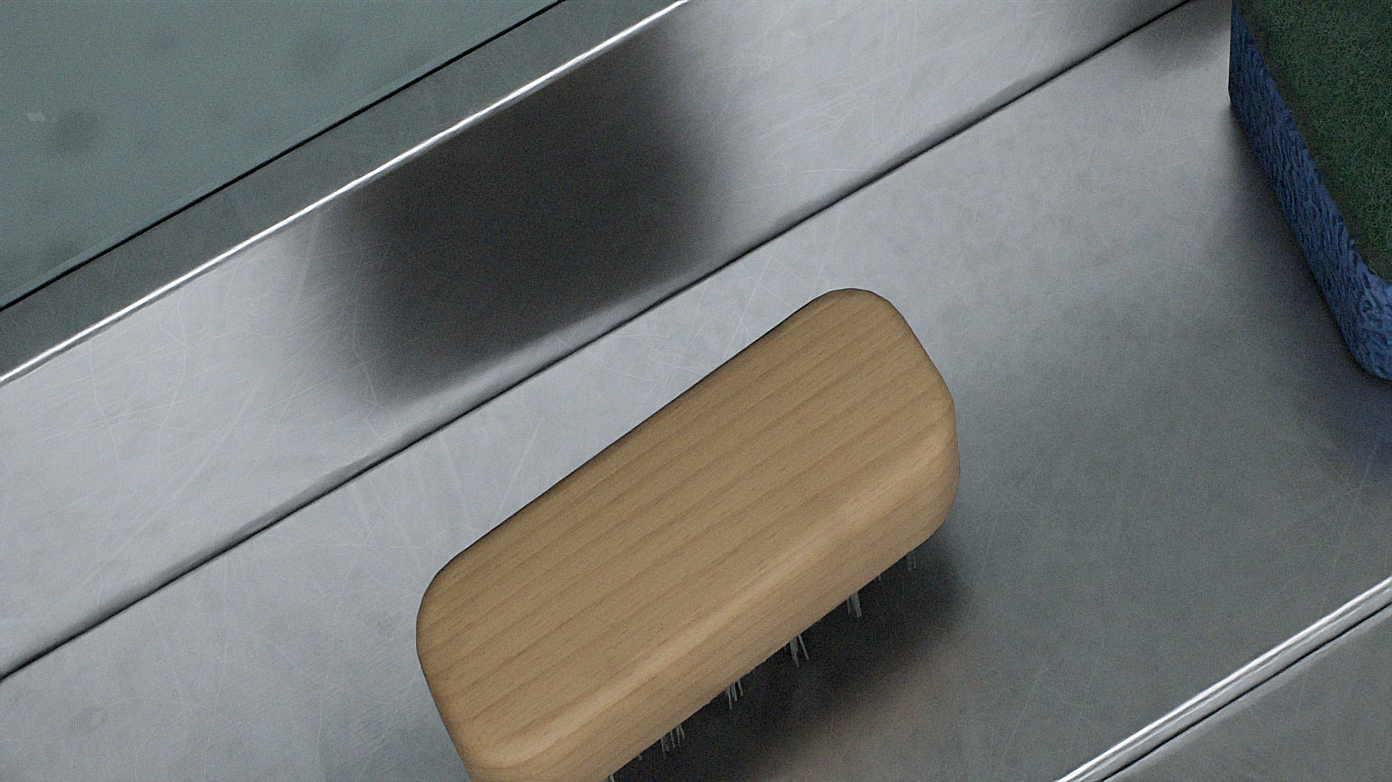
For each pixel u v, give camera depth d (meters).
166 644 0.453
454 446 0.464
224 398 0.436
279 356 0.436
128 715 0.448
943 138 0.482
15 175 0.404
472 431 0.465
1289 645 0.424
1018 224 0.469
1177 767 0.421
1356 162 0.426
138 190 0.418
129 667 0.452
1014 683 0.427
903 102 0.469
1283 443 0.441
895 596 0.437
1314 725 0.421
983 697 0.426
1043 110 0.480
